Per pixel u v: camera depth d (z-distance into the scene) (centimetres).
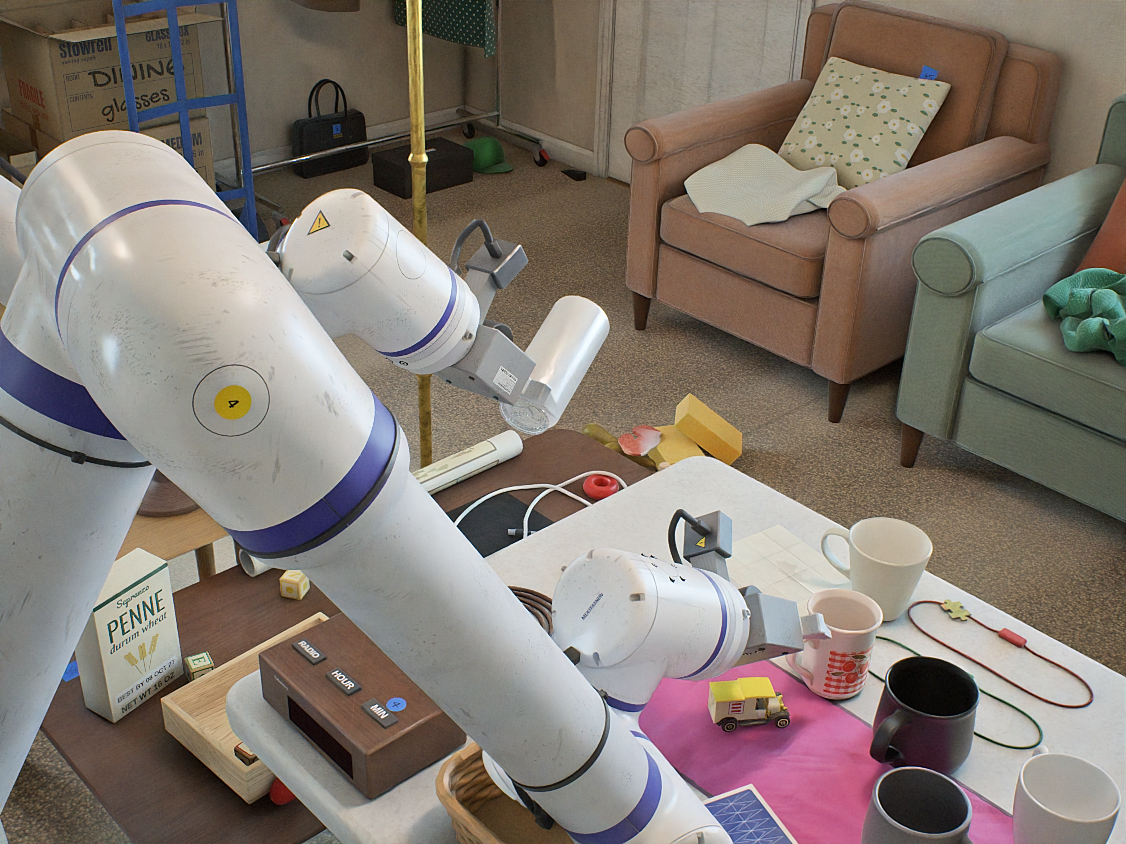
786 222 340.4
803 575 158.7
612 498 172.2
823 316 327.9
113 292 65.3
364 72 506.3
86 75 383.2
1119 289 285.2
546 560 159.9
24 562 78.7
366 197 110.4
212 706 178.3
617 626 107.1
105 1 415.3
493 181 491.2
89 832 216.8
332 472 69.7
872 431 337.7
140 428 65.8
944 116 354.4
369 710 126.6
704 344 378.3
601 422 338.0
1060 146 360.3
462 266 422.0
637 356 370.6
